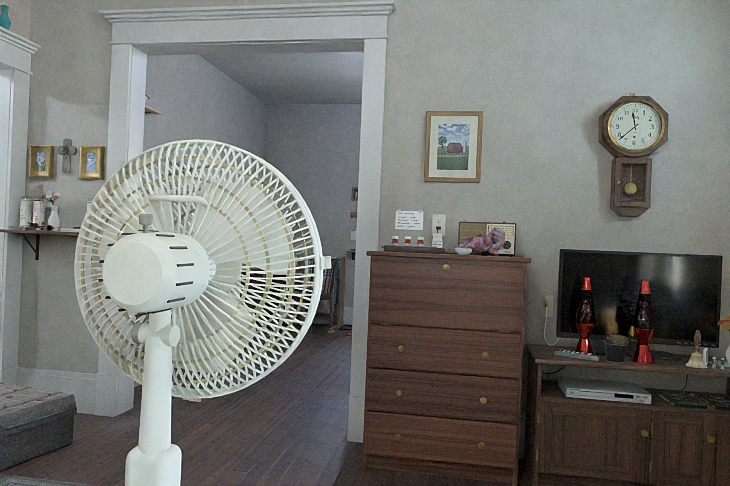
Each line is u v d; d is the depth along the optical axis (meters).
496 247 2.628
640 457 2.417
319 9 3.044
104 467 2.563
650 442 2.416
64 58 3.374
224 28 3.178
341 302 7.030
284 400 3.748
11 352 3.352
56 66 3.383
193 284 0.854
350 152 7.257
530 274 2.902
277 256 0.978
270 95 7.006
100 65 3.333
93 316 0.964
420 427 2.580
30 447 2.594
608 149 2.808
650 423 2.431
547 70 2.897
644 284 2.505
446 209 2.978
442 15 2.991
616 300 2.677
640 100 2.730
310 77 6.162
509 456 2.511
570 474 2.466
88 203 3.240
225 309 0.966
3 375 3.291
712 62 2.763
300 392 3.961
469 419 2.562
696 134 2.773
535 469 2.510
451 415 2.557
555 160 2.886
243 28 3.158
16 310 3.377
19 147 3.349
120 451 2.758
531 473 2.584
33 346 3.392
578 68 2.871
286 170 7.402
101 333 0.965
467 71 2.966
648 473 2.425
